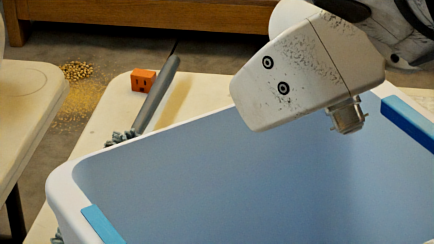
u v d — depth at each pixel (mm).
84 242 874
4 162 1544
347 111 784
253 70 688
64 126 2934
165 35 3301
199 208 1053
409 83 3023
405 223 1037
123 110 1636
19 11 3214
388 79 3045
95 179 979
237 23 3086
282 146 1070
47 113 1662
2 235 1904
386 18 633
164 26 3140
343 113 784
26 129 1608
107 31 3337
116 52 3234
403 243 1050
